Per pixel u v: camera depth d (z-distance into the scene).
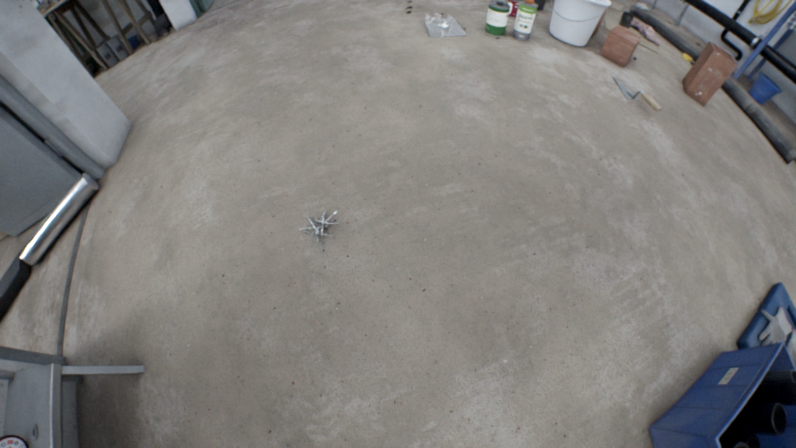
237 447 0.429
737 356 0.358
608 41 1.000
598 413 0.428
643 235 0.611
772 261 0.515
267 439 0.442
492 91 0.899
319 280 0.605
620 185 0.692
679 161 0.738
